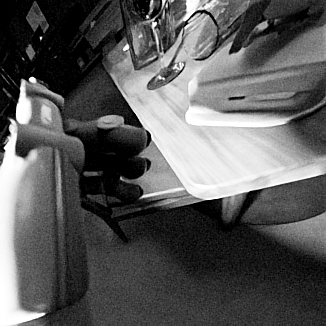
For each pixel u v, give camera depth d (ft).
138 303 2.177
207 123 0.530
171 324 1.850
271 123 0.407
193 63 0.723
